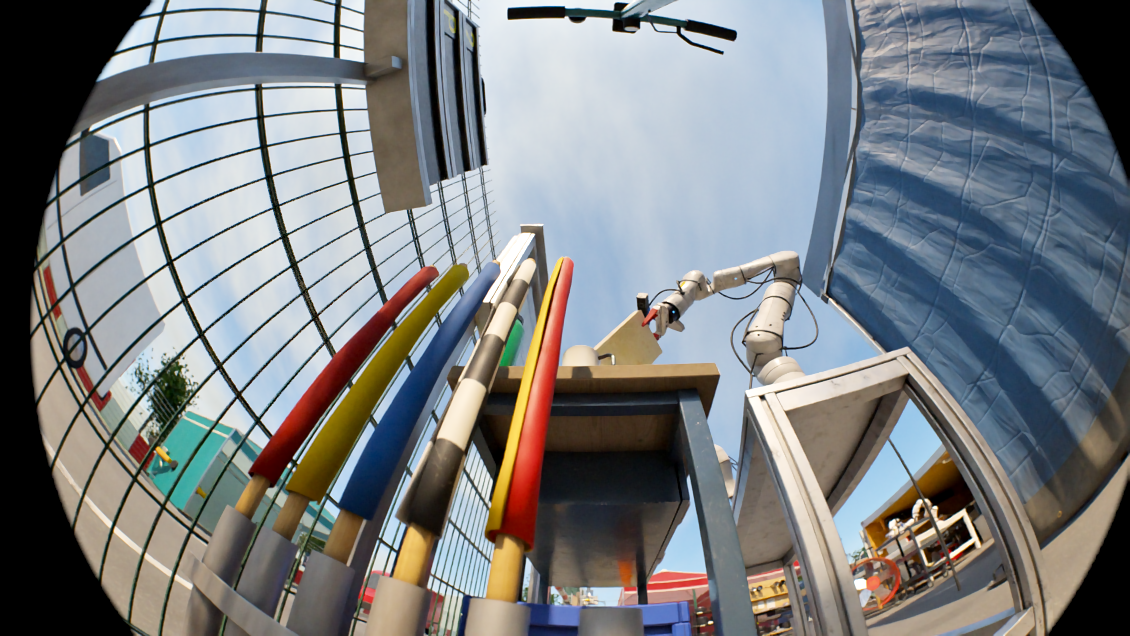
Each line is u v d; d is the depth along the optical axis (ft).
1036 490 0.985
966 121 1.829
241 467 18.282
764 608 17.172
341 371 1.262
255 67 0.539
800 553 0.832
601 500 1.999
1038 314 1.401
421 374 1.219
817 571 0.702
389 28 1.156
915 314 3.749
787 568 3.114
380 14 1.080
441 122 2.053
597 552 2.586
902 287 4.024
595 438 2.257
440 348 1.375
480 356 1.311
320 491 0.789
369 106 1.450
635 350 2.964
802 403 1.296
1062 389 0.940
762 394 1.409
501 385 1.982
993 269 2.112
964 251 2.598
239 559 0.478
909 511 15.125
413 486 0.832
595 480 2.136
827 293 6.378
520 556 0.673
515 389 1.998
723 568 1.033
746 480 1.649
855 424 1.578
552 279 1.870
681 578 26.319
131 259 5.672
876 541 14.781
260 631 0.266
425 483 0.804
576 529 2.240
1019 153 1.149
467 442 0.991
